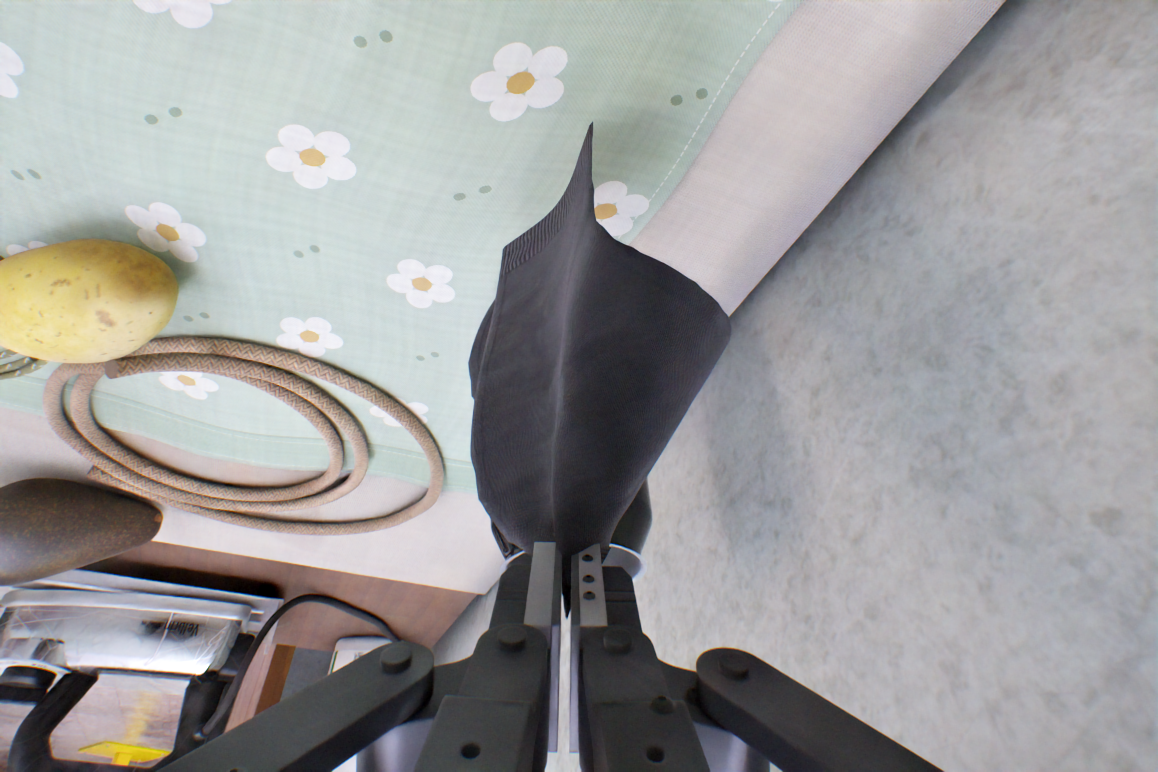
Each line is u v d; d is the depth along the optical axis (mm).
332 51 226
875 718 196
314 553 522
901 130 264
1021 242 197
